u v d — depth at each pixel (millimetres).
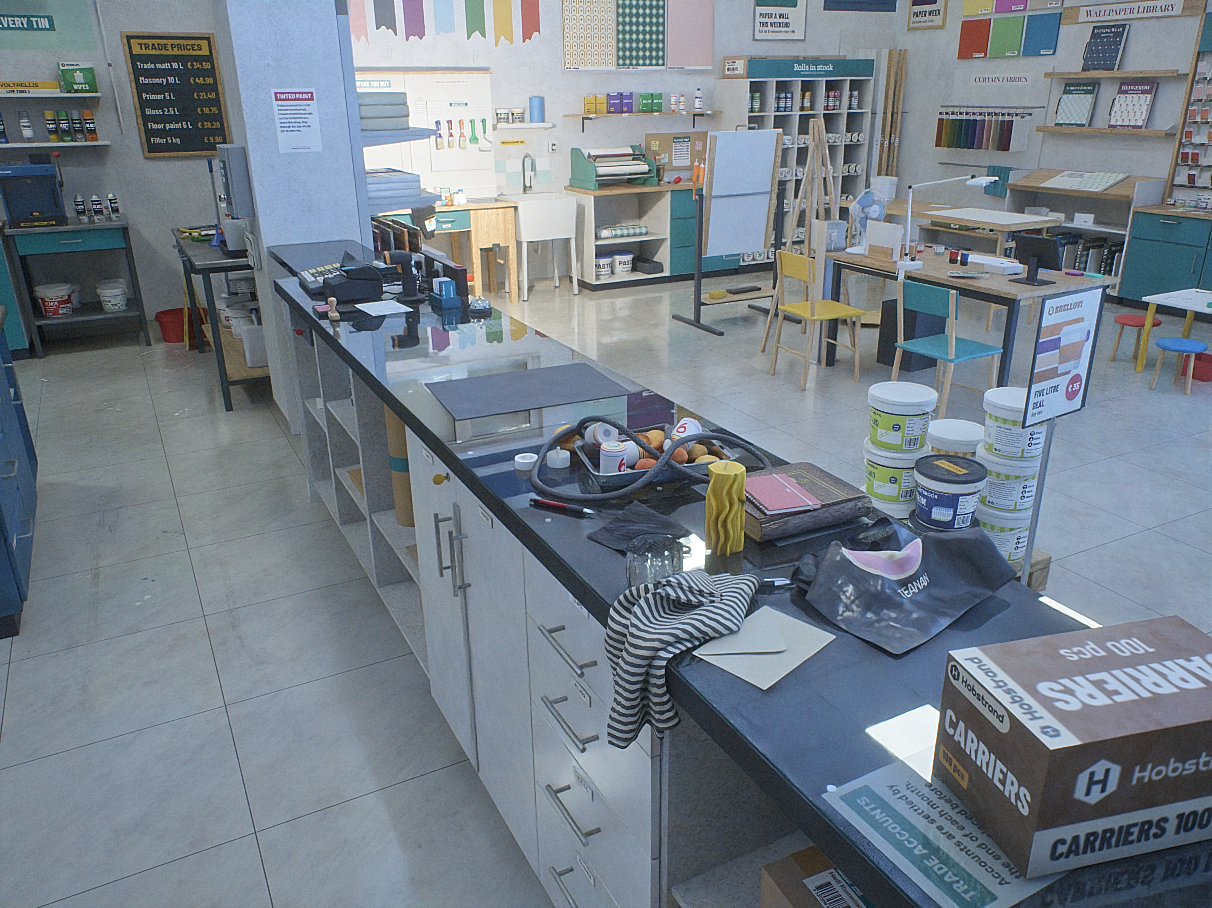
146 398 5789
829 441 4968
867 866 974
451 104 7828
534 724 1956
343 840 2381
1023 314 7581
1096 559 3721
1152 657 1023
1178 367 5739
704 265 9011
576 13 8202
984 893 940
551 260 8873
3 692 2986
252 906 2195
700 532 1698
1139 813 950
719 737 1207
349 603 3467
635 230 8708
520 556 1840
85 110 6633
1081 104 8098
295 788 2559
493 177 8209
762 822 1614
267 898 2216
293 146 4700
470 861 2311
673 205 8641
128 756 2692
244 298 6607
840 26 9544
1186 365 5941
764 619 1396
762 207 7300
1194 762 942
